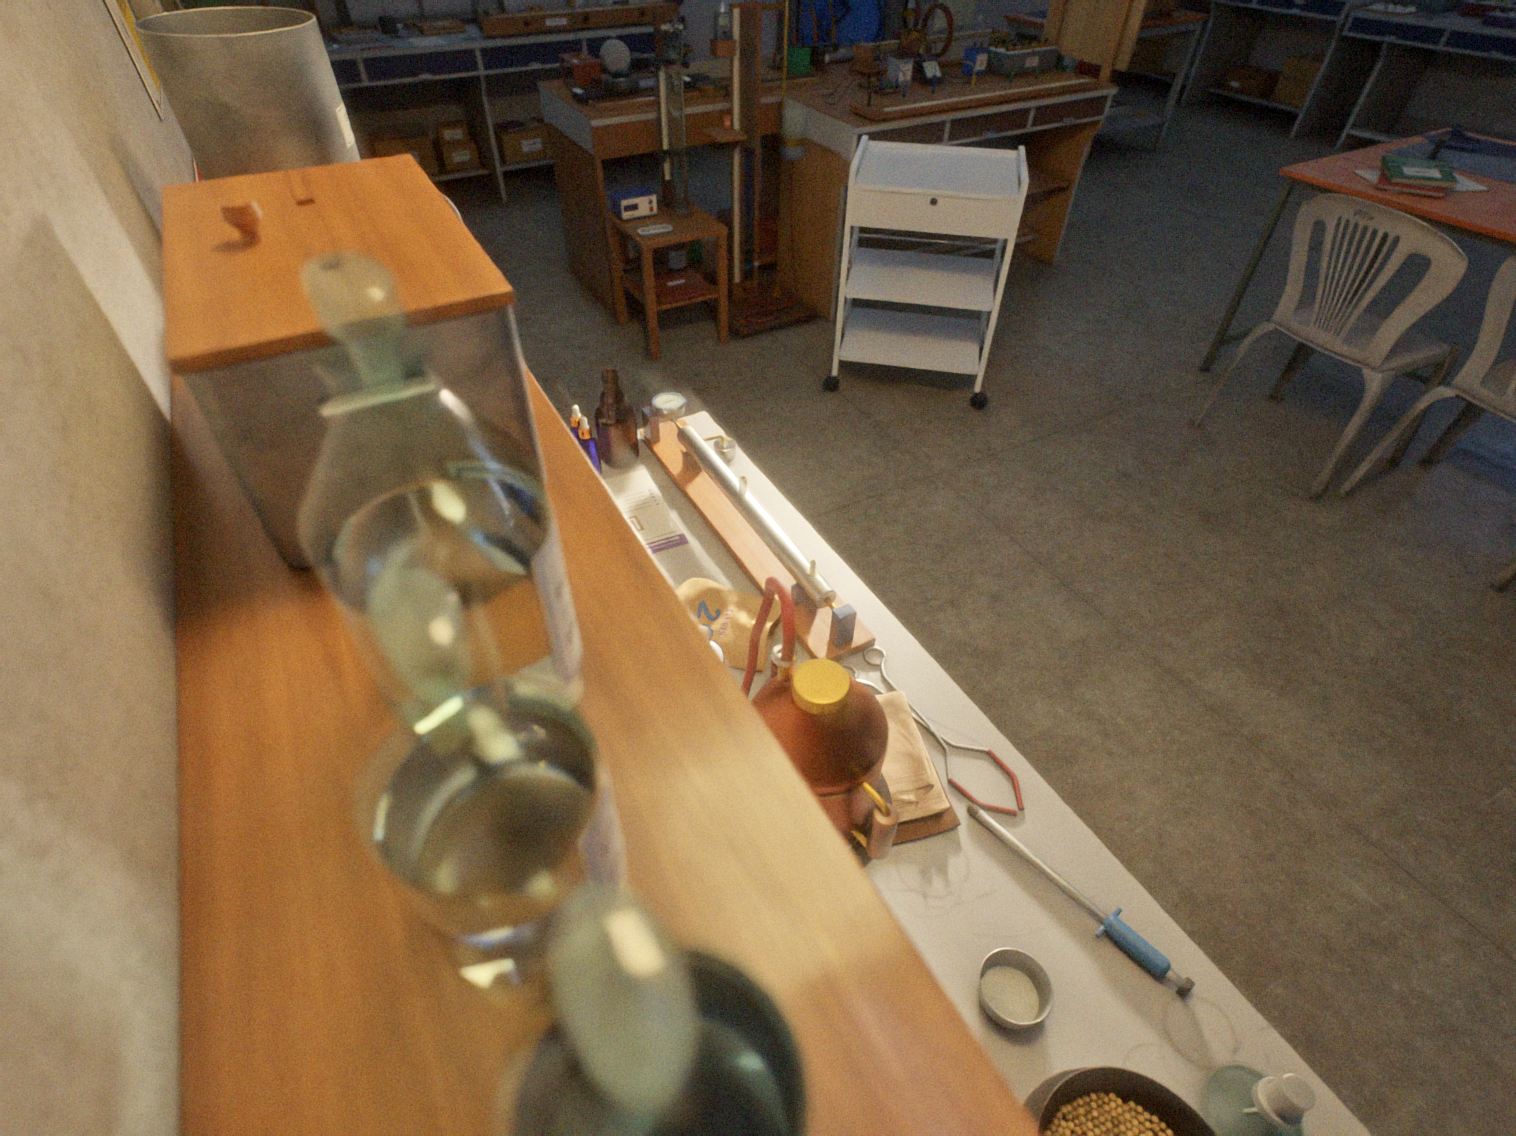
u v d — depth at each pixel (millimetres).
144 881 262
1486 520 2503
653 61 2760
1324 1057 1414
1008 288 3741
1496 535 2451
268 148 643
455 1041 247
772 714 599
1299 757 1864
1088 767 1841
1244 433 2857
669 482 1354
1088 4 3373
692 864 290
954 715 1004
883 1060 244
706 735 331
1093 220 4395
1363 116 5254
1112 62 3344
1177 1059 726
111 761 269
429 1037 248
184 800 308
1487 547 2410
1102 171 5020
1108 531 2456
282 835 297
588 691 347
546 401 520
